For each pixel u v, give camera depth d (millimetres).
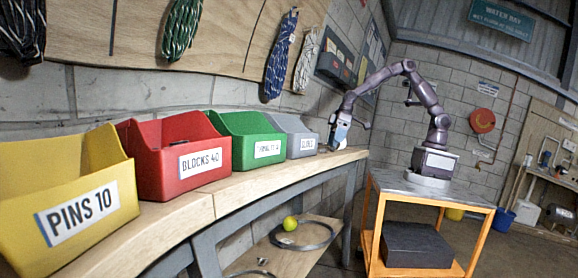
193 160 181
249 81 514
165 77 173
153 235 116
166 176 141
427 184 985
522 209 2888
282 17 439
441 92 2537
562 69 2394
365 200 1280
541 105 2542
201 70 272
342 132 675
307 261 820
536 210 2899
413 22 2125
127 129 81
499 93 2536
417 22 2112
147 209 128
